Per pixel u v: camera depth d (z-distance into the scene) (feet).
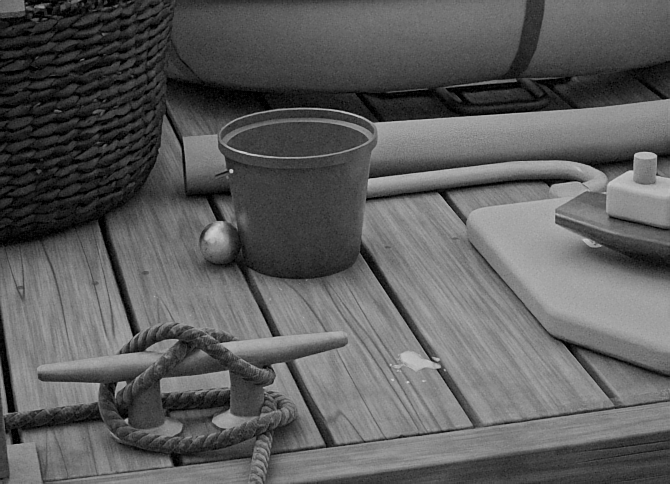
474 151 6.700
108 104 6.193
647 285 5.548
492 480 4.820
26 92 5.977
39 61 5.945
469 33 6.973
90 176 6.238
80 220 6.321
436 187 6.627
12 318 5.678
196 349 4.879
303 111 6.174
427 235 6.248
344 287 5.848
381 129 6.681
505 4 6.913
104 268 6.046
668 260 5.587
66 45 5.972
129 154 6.406
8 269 6.055
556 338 5.445
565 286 5.557
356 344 5.445
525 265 5.719
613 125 6.781
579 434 4.878
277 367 5.311
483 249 5.991
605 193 6.307
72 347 5.469
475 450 4.811
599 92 7.758
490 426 4.959
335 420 4.989
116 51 6.166
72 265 6.076
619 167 6.865
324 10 6.942
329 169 5.756
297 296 5.789
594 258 5.760
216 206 6.600
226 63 7.280
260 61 7.196
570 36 7.094
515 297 5.738
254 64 7.225
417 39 6.982
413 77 7.187
